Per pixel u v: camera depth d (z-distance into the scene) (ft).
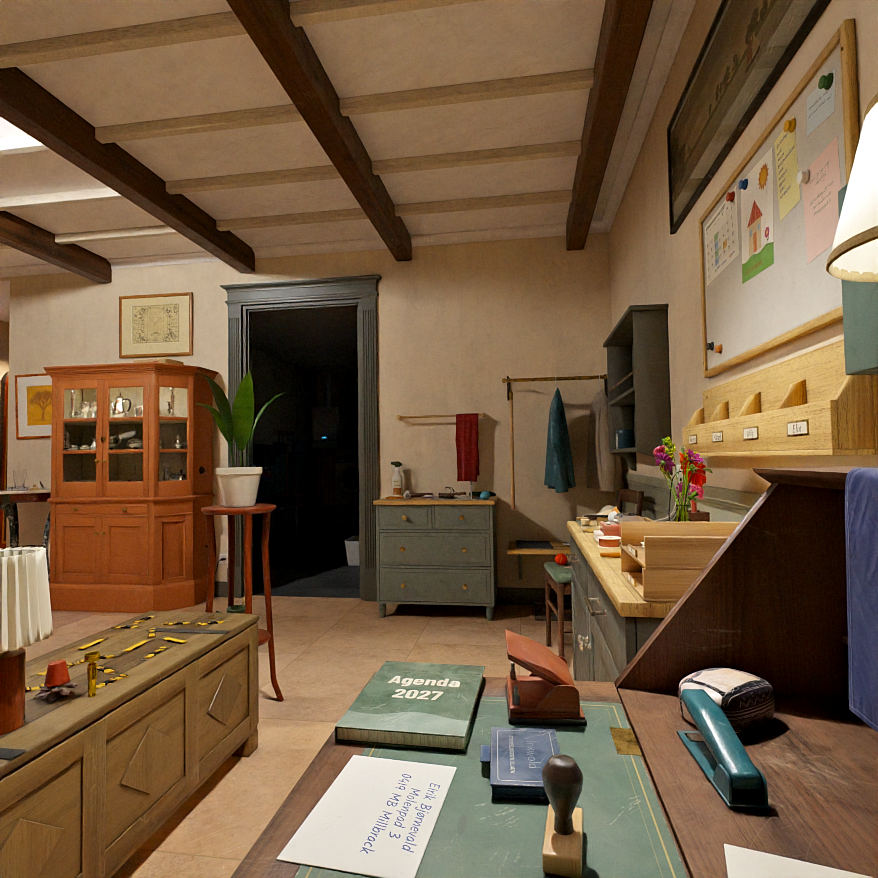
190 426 14.019
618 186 11.620
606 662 4.484
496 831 1.579
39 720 4.191
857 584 1.733
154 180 10.920
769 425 4.296
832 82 3.773
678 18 7.157
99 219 12.967
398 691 2.402
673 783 1.796
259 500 24.206
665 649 2.520
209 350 15.116
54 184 11.317
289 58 7.069
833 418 3.433
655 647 2.527
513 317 13.870
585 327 13.590
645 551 3.545
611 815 1.641
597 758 1.952
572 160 10.690
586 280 13.625
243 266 14.501
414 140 9.942
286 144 10.009
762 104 4.950
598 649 4.983
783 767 1.878
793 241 4.364
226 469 7.772
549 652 2.473
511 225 13.638
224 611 13.319
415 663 2.729
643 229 9.836
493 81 8.380
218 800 5.881
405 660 9.902
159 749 5.094
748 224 5.213
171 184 11.239
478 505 12.306
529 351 13.780
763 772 1.850
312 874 1.427
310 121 8.387
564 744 2.051
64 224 13.210
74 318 15.795
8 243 12.770
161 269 15.424
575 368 13.593
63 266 14.305
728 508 5.984
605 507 6.831
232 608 8.061
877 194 1.953
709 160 6.234
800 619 2.438
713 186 6.243
